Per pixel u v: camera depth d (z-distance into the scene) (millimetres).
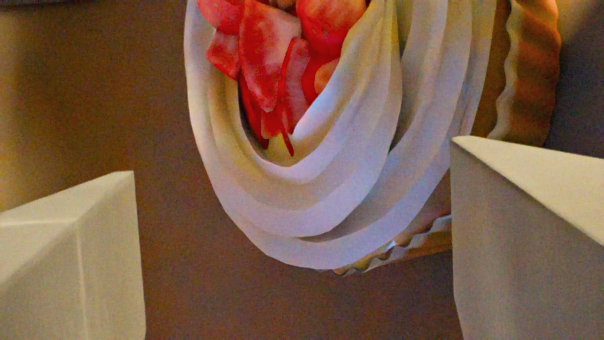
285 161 303
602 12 316
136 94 395
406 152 294
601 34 316
